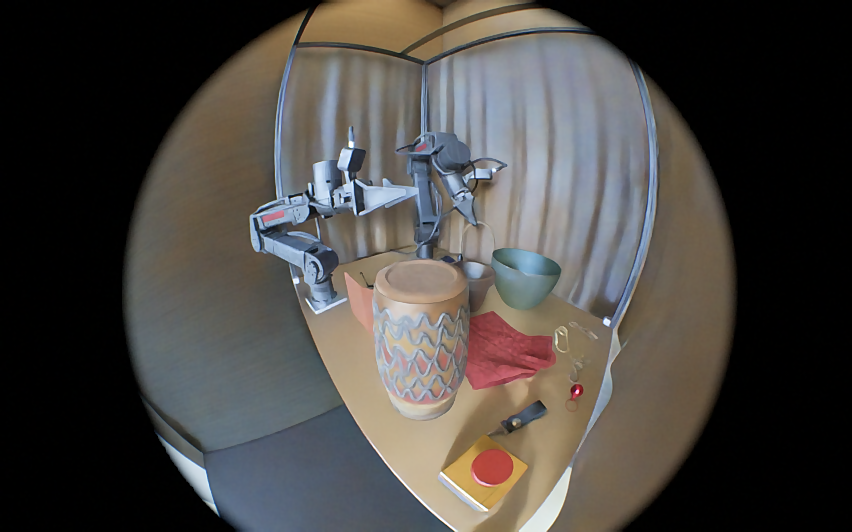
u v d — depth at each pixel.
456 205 0.473
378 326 0.182
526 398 0.270
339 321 0.437
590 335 0.386
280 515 0.327
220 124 0.217
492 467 0.129
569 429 0.206
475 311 0.478
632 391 0.136
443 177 0.462
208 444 0.415
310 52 0.233
